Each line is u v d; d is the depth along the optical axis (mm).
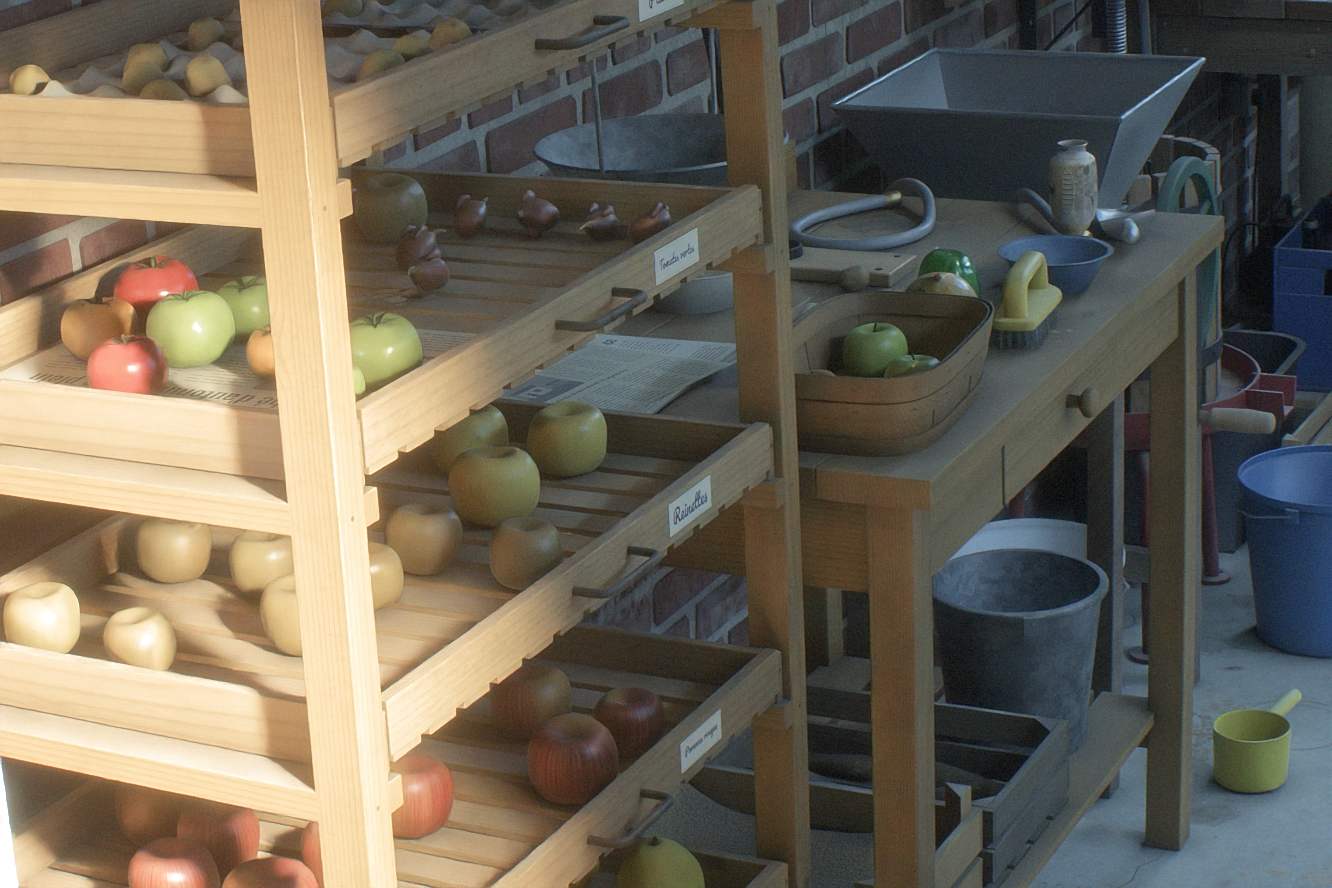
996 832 3227
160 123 2096
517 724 2678
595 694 2792
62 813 2552
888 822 2853
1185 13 4960
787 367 2690
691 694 2767
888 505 2731
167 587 2542
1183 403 3533
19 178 2139
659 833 3342
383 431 2105
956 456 2757
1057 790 3407
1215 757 3860
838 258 3425
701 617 3779
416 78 2108
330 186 2011
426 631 2385
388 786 2138
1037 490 4900
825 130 4012
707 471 2573
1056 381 2993
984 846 3237
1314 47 4859
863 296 3031
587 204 2728
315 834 2427
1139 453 4292
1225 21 4941
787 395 2695
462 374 2195
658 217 2588
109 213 2097
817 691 3607
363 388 2182
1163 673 3644
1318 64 4863
